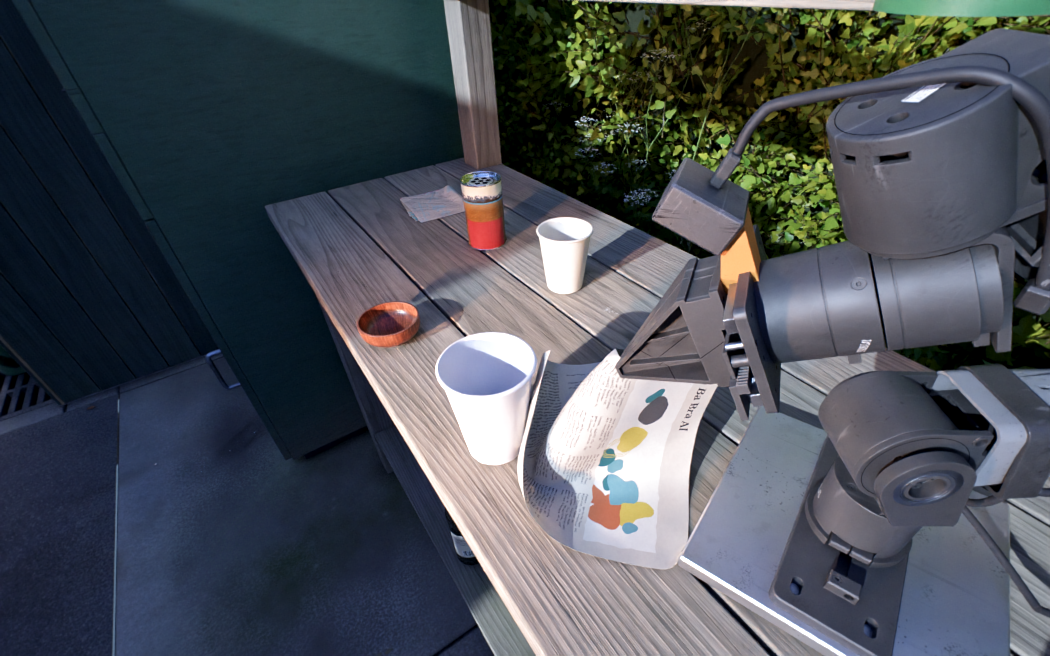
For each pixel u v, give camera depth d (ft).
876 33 4.367
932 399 0.994
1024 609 1.137
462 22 3.155
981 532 1.180
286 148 3.482
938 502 0.952
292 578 4.120
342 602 3.945
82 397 6.026
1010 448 0.900
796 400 1.694
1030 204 0.621
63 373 5.779
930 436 0.898
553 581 1.233
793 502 1.329
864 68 4.299
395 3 3.414
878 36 4.674
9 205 4.799
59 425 5.675
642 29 4.197
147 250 5.634
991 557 1.188
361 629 3.777
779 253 5.288
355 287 2.428
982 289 0.685
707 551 1.230
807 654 1.082
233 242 3.594
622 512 1.375
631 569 1.249
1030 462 0.905
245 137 3.309
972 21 3.531
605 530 1.333
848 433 1.006
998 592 1.124
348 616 3.858
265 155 3.430
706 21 4.504
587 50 4.510
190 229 3.397
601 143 5.281
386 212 3.167
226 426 5.553
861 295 0.758
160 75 2.911
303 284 4.057
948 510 0.968
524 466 1.485
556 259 2.157
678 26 4.442
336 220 3.098
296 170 3.591
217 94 3.108
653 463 1.434
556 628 1.146
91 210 5.172
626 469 1.436
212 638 3.771
